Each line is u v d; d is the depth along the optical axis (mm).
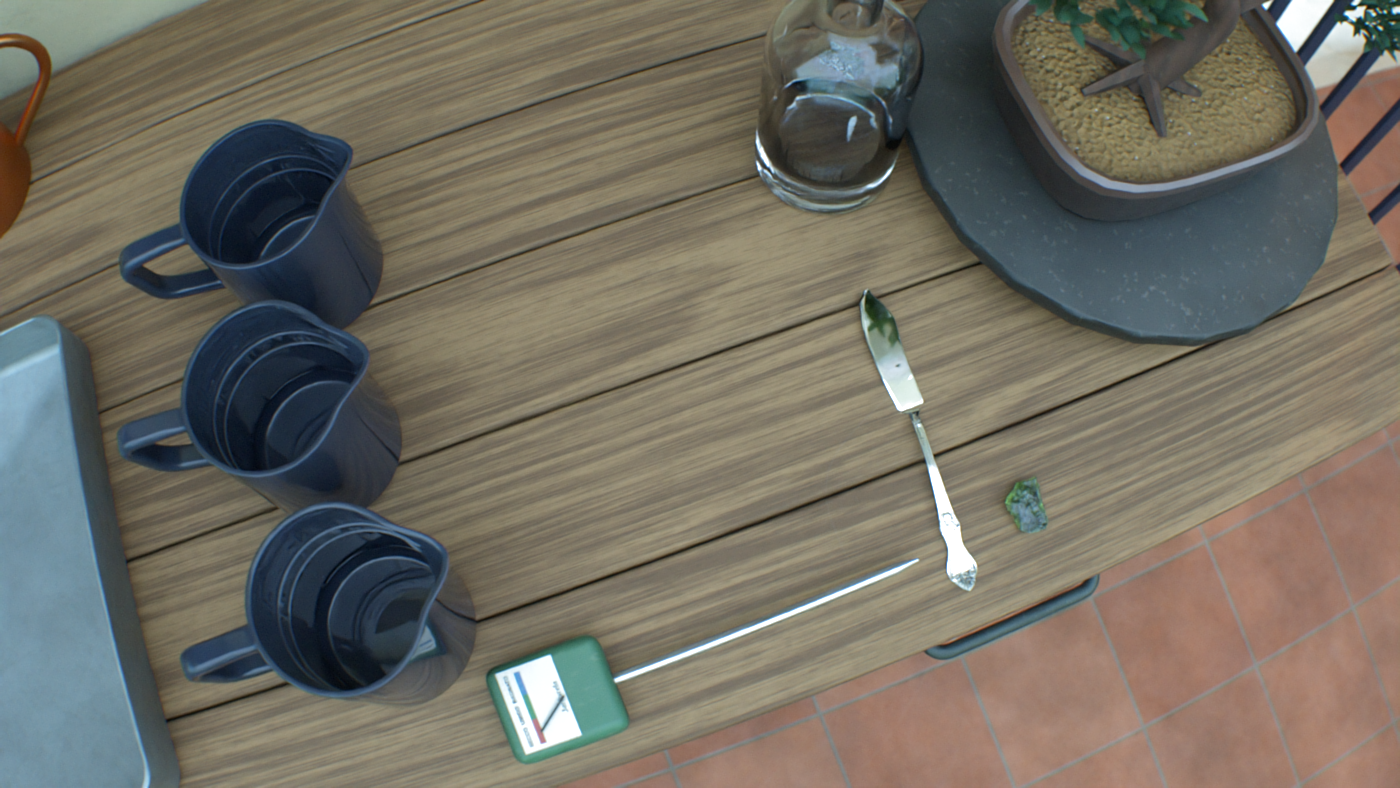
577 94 671
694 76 676
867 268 634
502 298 625
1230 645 1394
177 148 659
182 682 549
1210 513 589
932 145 616
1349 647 1389
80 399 572
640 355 615
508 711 530
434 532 581
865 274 633
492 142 659
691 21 690
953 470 596
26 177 646
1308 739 1347
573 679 536
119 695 541
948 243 641
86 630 552
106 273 629
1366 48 504
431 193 647
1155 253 597
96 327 617
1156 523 587
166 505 582
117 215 643
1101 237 600
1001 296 630
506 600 570
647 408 605
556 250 635
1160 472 597
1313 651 1389
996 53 577
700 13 693
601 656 543
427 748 543
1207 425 606
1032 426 605
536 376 610
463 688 554
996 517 588
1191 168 565
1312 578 1424
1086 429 605
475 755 543
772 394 609
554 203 645
